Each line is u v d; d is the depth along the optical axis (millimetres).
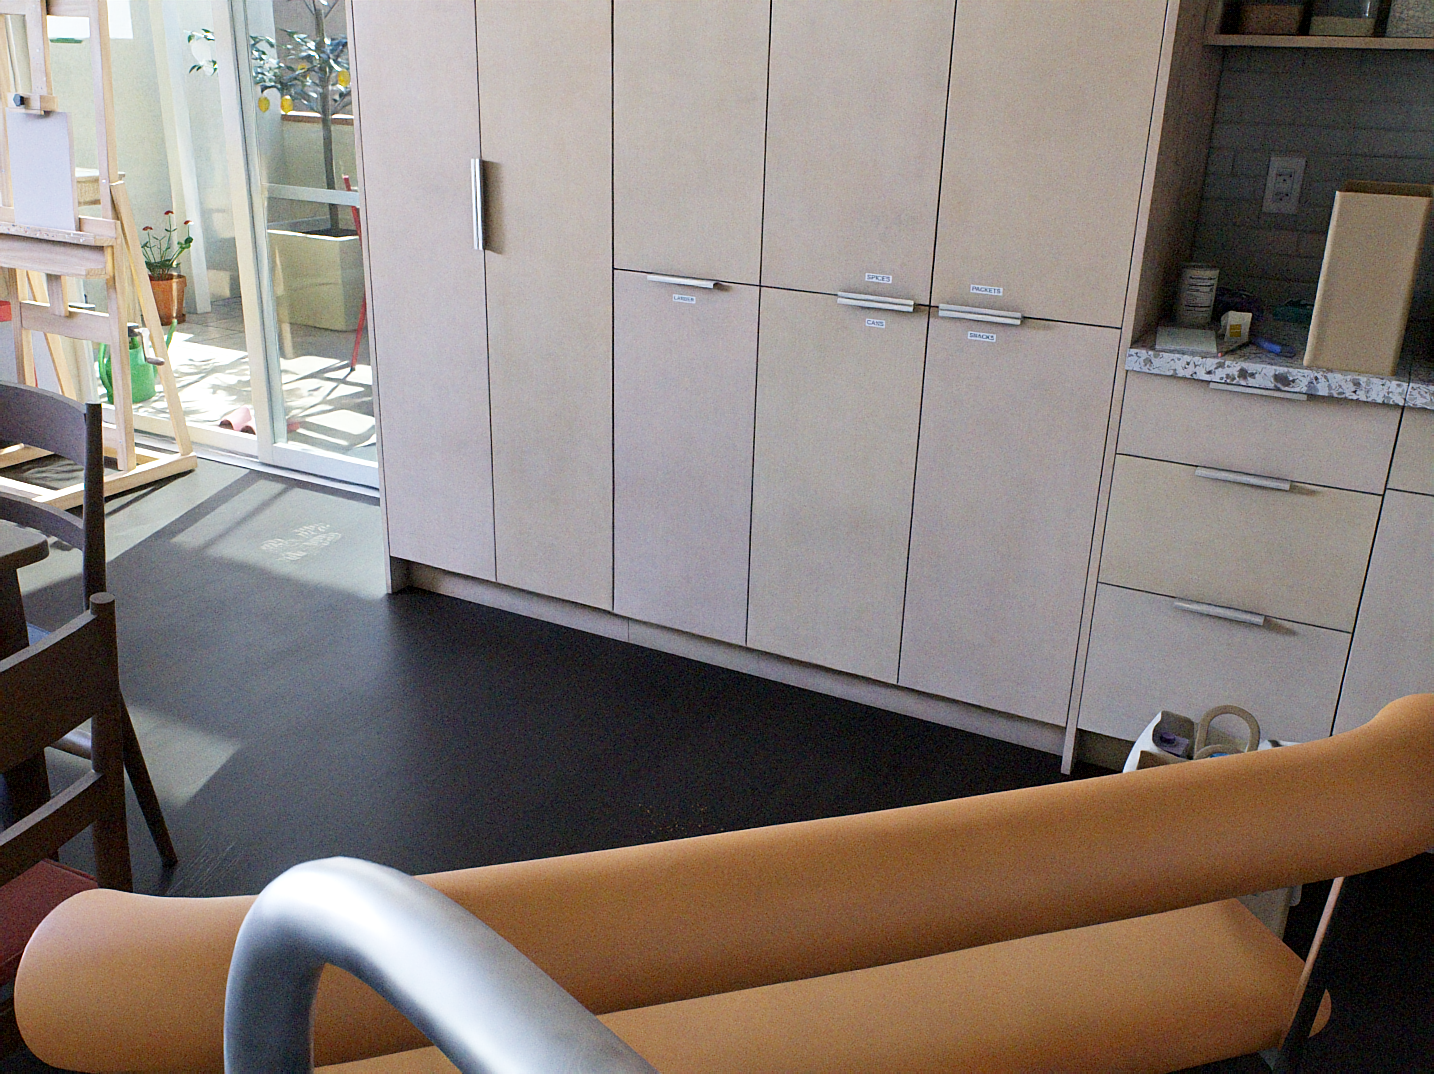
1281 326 2598
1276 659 2443
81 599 3408
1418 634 2311
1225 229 2815
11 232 4069
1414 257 2142
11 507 2236
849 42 2468
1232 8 2584
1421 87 2572
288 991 443
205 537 3844
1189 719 2489
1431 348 2302
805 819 2534
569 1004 323
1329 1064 1959
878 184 2525
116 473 4194
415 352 3200
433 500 3321
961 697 2780
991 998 1385
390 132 3033
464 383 3157
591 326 2935
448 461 3257
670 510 2987
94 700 1355
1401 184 2347
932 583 2731
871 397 2667
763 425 2806
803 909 1007
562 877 984
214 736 2770
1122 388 2425
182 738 2759
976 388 2557
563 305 2953
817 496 2796
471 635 3268
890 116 2474
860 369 2660
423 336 3173
